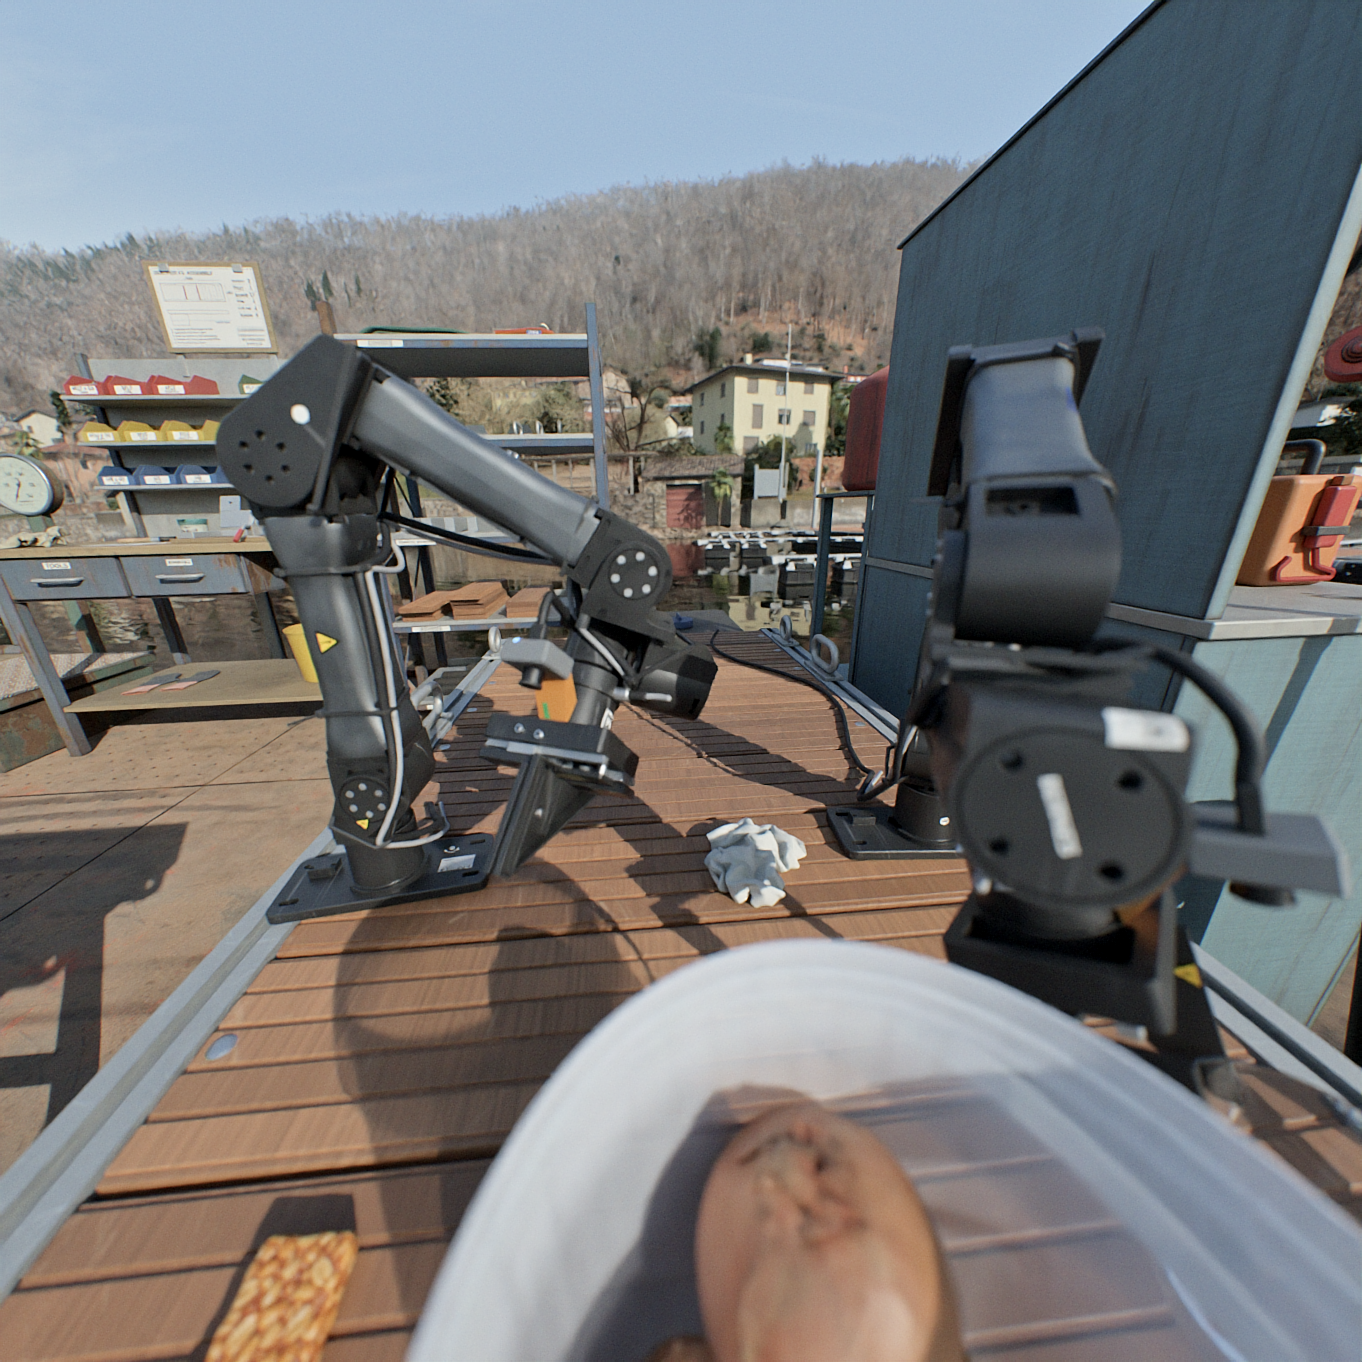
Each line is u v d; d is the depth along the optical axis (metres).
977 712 0.156
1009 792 0.153
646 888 0.454
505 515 0.347
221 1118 0.287
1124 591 0.593
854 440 1.295
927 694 0.203
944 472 0.395
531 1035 0.330
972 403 0.315
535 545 0.357
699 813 0.565
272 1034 0.333
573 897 0.446
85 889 1.302
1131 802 0.140
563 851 0.506
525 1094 0.296
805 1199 0.136
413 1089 0.300
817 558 1.561
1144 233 0.553
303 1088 0.302
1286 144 0.435
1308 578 0.675
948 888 0.446
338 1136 0.278
